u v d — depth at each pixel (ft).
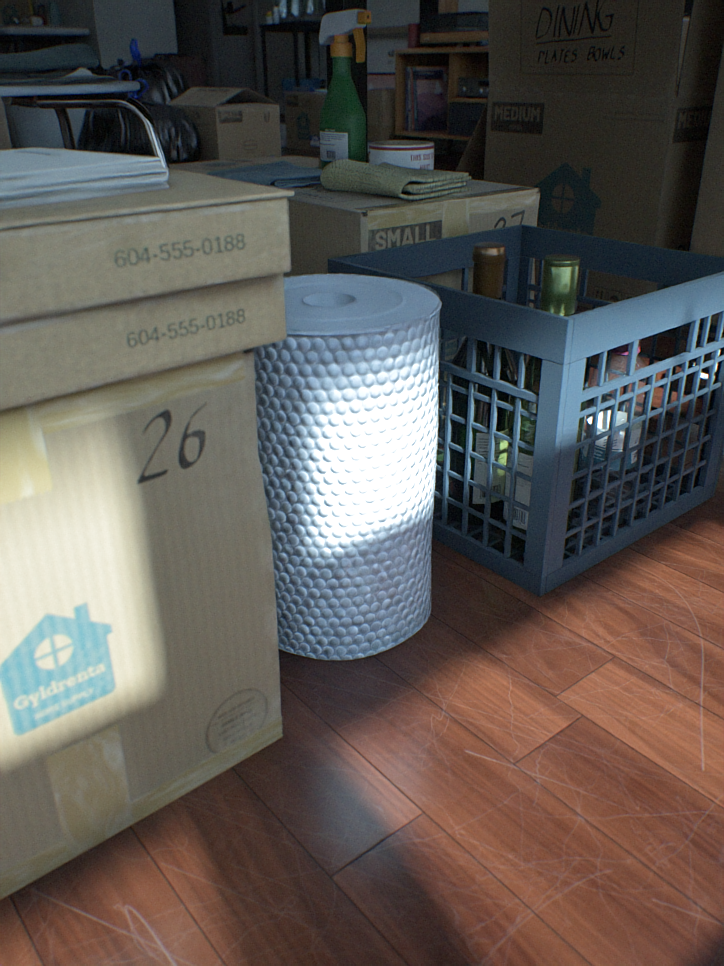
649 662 2.412
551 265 2.505
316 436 2.118
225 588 1.849
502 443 2.914
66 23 23.178
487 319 2.528
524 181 6.008
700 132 5.224
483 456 2.741
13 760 1.638
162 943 1.651
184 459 1.670
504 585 2.772
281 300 1.663
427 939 1.655
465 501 2.859
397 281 2.450
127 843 1.864
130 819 1.900
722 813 1.926
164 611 1.759
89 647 1.664
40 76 3.588
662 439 3.413
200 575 1.791
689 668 2.387
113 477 1.575
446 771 2.047
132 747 1.827
